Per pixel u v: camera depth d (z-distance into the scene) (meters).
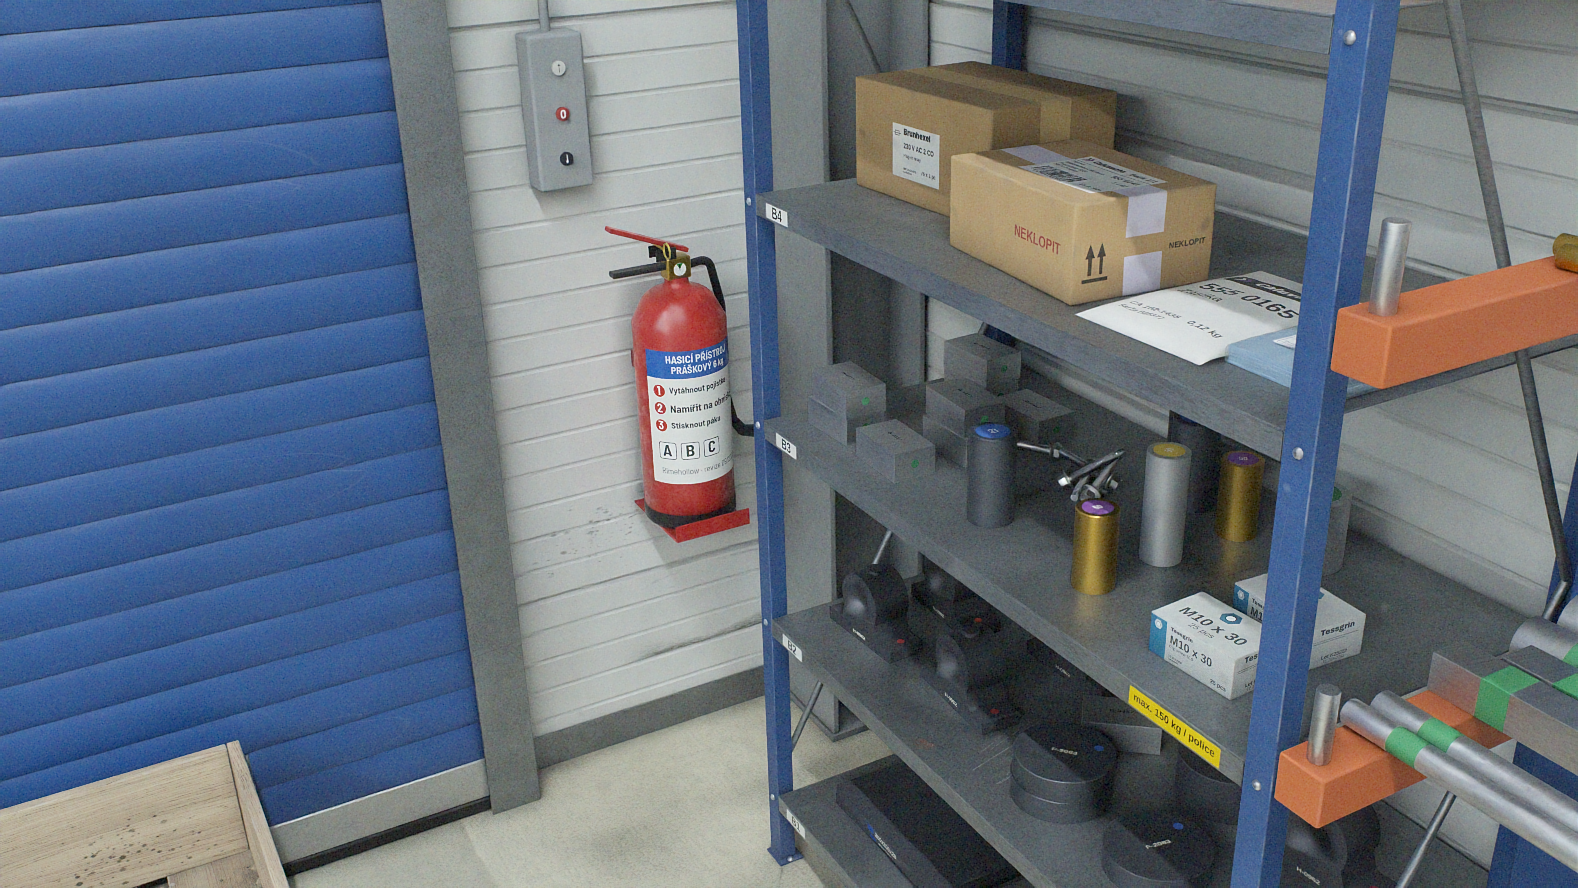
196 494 2.182
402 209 2.184
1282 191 1.786
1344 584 1.666
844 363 2.121
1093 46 2.031
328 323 2.190
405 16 2.071
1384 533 1.762
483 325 2.289
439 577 2.429
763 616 2.315
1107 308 1.501
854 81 2.433
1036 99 1.801
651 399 2.437
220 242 2.078
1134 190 1.542
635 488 2.635
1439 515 1.684
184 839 2.270
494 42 2.235
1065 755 1.841
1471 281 1.138
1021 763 1.828
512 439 2.482
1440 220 1.596
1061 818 1.814
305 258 2.138
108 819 2.198
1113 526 1.628
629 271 2.361
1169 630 1.515
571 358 2.483
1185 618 1.516
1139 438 2.054
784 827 2.461
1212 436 1.798
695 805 2.632
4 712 2.154
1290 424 1.224
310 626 2.343
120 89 1.947
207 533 2.209
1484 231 1.551
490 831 2.581
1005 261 1.643
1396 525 1.743
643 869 2.478
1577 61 1.420
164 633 2.230
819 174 2.366
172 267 2.053
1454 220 1.581
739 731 2.836
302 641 2.345
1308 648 1.298
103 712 2.230
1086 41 2.041
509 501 2.520
